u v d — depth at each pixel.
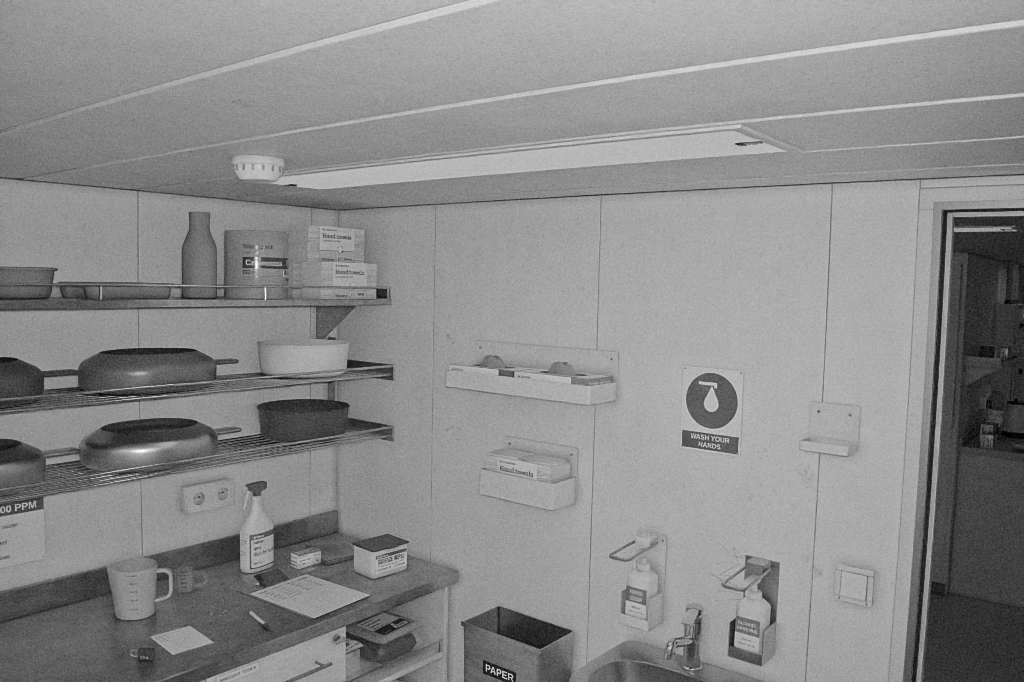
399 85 1.012
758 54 0.837
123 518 2.339
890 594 1.781
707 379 2.032
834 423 1.841
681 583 2.102
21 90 1.053
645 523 2.162
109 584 2.299
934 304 1.701
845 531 1.838
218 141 1.454
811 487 1.883
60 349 2.175
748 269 1.957
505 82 0.987
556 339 2.317
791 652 1.926
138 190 2.368
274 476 2.739
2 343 2.060
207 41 0.828
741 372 1.975
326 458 2.906
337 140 1.424
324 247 2.578
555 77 0.957
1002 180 1.613
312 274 2.516
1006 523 4.682
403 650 2.561
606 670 2.055
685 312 2.065
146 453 2.070
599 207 2.210
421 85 1.010
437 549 2.645
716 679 1.973
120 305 1.986
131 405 2.339
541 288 2.342
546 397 2.178
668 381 2.103
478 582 2.540
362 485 2.860
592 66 0.904
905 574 1.758
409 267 2.670
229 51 0.864
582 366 2.261
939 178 1.689
